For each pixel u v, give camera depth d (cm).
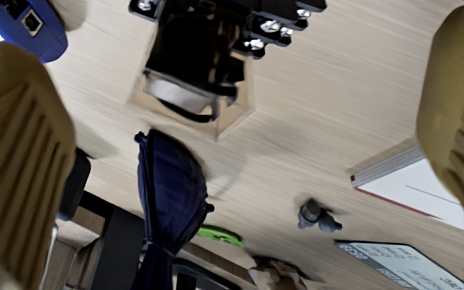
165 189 20.6
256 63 14.5
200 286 50.1
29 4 15.6
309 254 28.5
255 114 17.2
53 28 16.8
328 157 17.4
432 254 20.4
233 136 19.6
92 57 19.4
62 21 17.9
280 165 19.9
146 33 15.9
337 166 17.7
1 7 14.0
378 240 21.8
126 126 24.3
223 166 22.9
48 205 6.5
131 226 43.1
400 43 11.2
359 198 19.1
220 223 31.8
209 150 22.0
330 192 19.8
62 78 22.8
